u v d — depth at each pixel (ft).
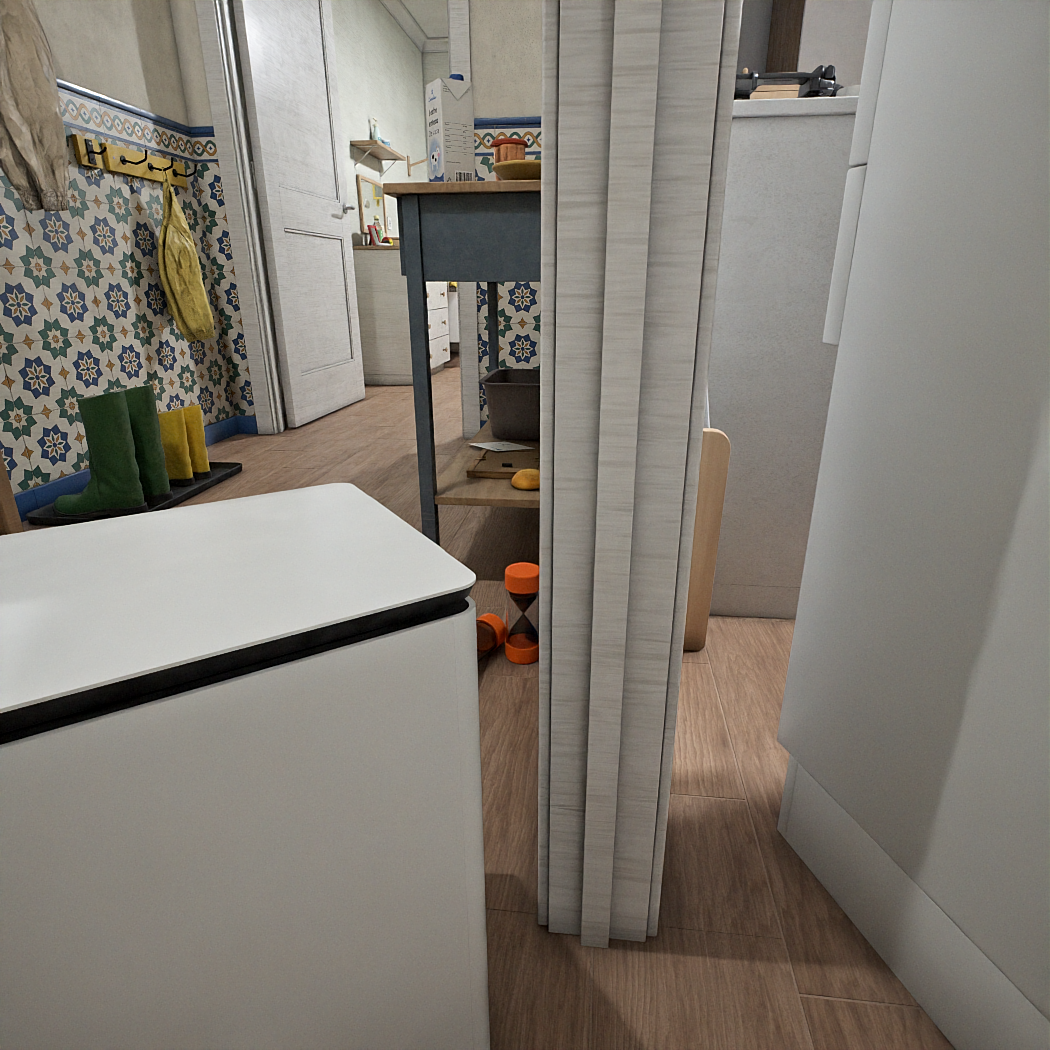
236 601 1.215
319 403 10.713
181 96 8.198
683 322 1.522
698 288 1.494
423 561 1.388
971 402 1.661
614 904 2.170
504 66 7.754
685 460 1.634
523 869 2.490
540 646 1.888
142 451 6.318
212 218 8.732
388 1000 1.499
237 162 8.459
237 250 8.802
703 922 2.283
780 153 3.435
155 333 7.884
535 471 4.623
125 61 7.240
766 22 7.323
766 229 3.564
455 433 9.690
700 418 1.613
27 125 5.642
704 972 2.117
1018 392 1.542
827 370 3.776
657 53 1.319
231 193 8.561
